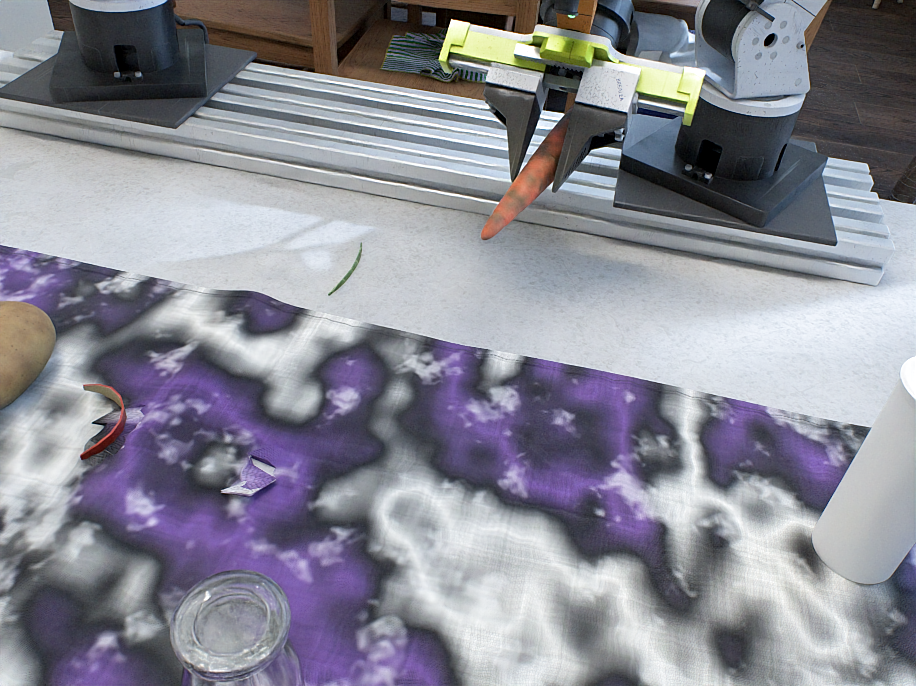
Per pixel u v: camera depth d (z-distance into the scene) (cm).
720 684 43.0
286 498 50.2
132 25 77.4
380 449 53.7
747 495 52.9
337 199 77.0
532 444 55.0
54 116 81.6
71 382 56.4
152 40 79.3
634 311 67.0
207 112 79.8
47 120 81.4
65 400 55.1
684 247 73.8
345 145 76.6
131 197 74.8
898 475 43.0
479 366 60.5
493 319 65.0
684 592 47.1
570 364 61.5
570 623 45.0
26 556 45.5
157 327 61.3
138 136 80.2
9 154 79.1
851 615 46.7
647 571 48.0
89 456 51.2
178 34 88.6
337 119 80.5
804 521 51.6
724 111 69.0
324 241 71.6
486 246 72.7
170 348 59.6
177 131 78.5
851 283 72.2
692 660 43.9
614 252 73.4
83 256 67.6
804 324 67.2
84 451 51.5
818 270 72.2
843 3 372.7
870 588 48.1
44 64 84.1
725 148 70.7
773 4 63.3
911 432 41.5
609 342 63.8
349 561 47.1
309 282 67.0
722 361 63.0
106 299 63.4
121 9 76.2
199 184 77.3
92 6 75.9
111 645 42.3
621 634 44.7
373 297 66.1
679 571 48.1
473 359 61.0
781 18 64.0
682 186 72.2
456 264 70.3
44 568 44.7
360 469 52.3
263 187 77.7
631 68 56.7
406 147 77.1
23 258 66.6
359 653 42.9
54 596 43.8
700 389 60.4
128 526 47.6
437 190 76.2
